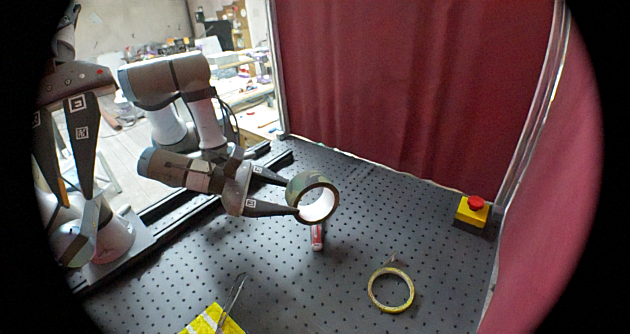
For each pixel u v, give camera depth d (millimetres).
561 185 290
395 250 563
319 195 739
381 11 633
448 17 544
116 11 5306
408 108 707
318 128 981
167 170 447
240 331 420
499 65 522
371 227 626
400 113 730
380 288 486
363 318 437
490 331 325
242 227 646
